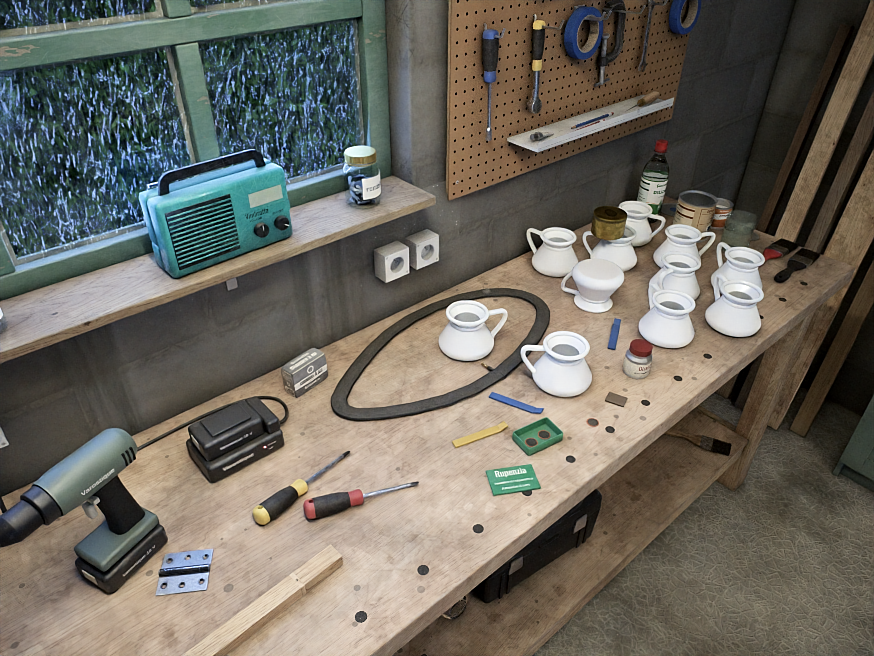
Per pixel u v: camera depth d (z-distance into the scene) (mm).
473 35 1355
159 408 1285
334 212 1338
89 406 1183
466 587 1042
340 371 1430
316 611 978
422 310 1605
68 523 1100
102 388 1184
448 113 1428
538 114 1601
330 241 1271
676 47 1866
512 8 1392
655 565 2079
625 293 1697
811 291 1715
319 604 987
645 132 2004
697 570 2066
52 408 1139
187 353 1271
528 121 1588
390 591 1005
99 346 1144
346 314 1508
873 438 2207
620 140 1933
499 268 1792
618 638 1884
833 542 2156
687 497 1989
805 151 2419
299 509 1129
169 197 1060
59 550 1058
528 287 1715
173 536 1082
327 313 1468
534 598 1713
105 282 1113
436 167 1487
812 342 2405
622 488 2014
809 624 1924
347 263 1440
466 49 1359
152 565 1038
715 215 1972
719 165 2448
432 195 1410
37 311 1041
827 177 2396
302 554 1057
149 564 1039
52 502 864
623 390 1389
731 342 1531
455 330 1442
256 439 1204
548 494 1161
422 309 1609
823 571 2068
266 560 1047
